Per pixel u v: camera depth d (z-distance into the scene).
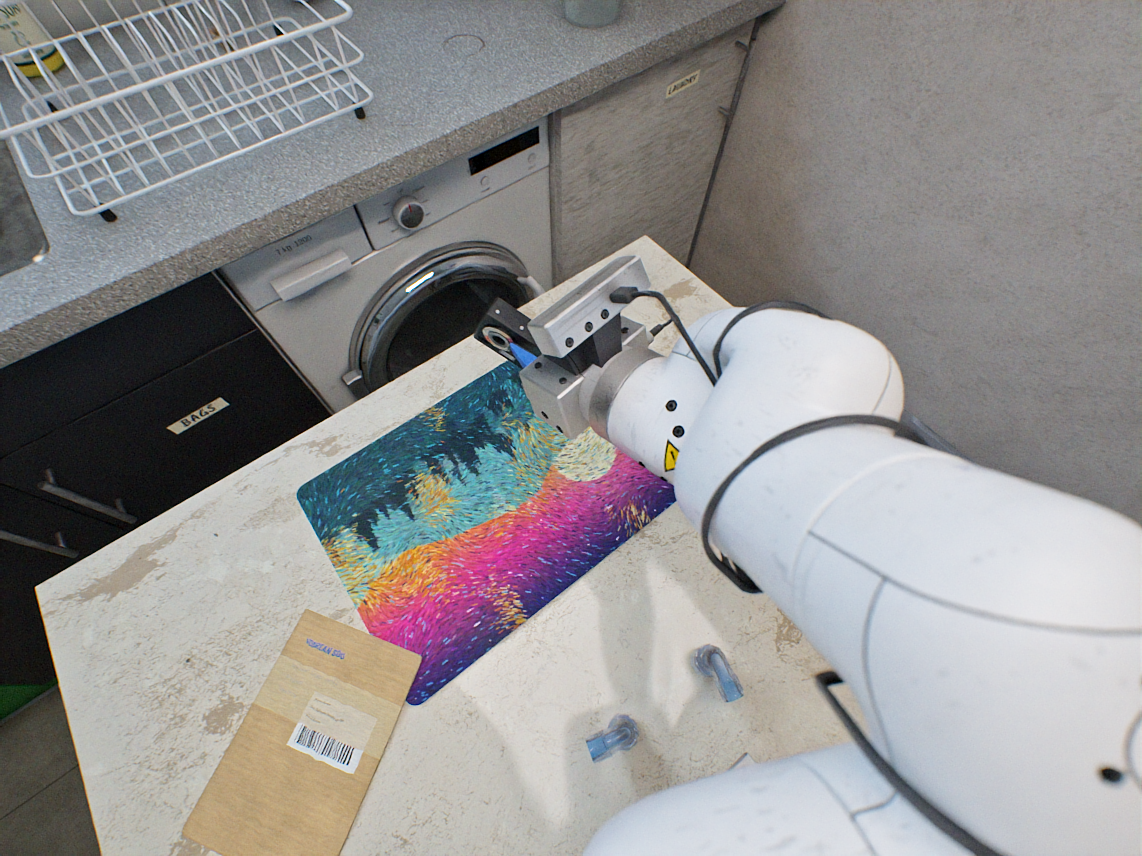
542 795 0.475
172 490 0.904
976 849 0.115
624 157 1.037
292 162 0.679
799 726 0.500
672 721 0.503
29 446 0.690
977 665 0.108
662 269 0.797
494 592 0.560
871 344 0.218
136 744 0.498
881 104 0.932
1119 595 0.102
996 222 0.892
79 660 0.535
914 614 0.118
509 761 0.488
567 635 0.542
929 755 0.120
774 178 1.192
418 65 0.792
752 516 0.187
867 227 1.080
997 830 0.112
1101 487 0.997
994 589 0.109
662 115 1.021
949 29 0.800
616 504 0.608
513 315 0.446
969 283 0.982
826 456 0.172
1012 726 0.105
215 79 0.778
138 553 0.589
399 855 0.455
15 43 0.745
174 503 0.929
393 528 0.596
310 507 0.610
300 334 0.877
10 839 1.057
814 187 1.125
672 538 0.591
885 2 0.845
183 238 0.610
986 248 0.926
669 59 0.926
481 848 0.457
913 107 0.895
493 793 0.477
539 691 0.517
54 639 0.545
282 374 0.876
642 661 0.529
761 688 0.516
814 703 0.510
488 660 0.531
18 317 0.553
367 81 0.772
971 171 0.880
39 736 1.145
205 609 0.558
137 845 0.461
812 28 0.953
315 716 0.505
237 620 0.552
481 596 0.558
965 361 1.072
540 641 0.539
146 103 0.748
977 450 1.165
